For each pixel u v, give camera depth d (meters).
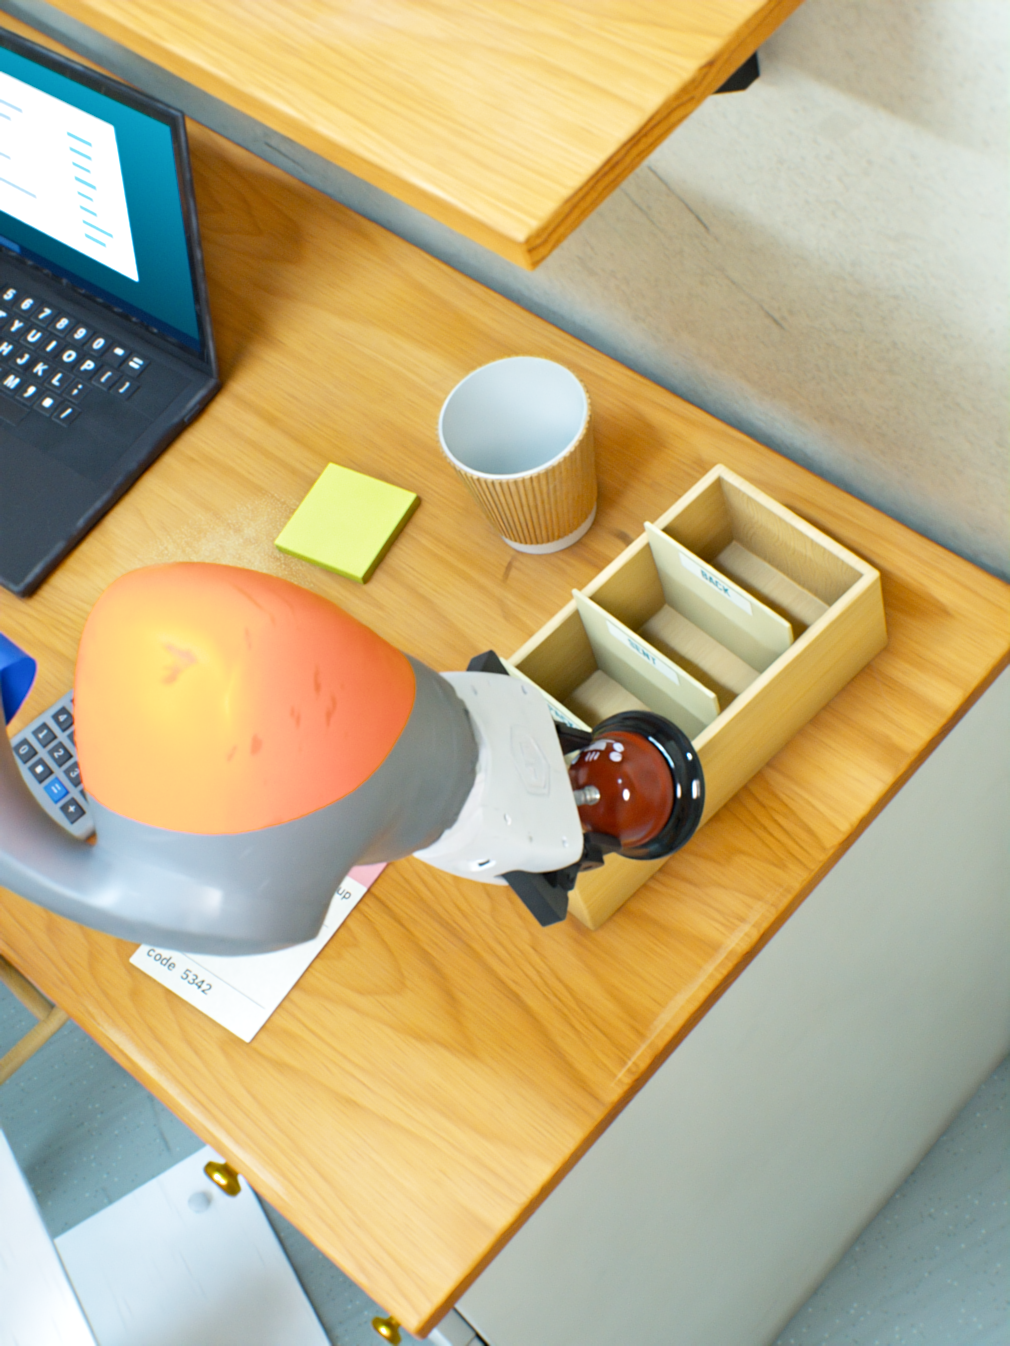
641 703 1.387
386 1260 1.246
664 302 1.463
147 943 0.889
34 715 1.503
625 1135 1.336
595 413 1.525
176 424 1.592
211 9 1.008
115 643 0.848
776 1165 1.614
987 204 1.116
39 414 1.625
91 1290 2.050
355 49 0.972
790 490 1.454
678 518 1.366
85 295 1.659
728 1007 1.352
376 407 1.574
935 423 1.326
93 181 1.560
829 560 1.335
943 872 1.536
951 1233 1.907
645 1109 1.338
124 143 1.506
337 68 0.968
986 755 1.468
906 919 1.530
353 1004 1.334
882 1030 1.633
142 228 1.552
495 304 1.598
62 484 1.584
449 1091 1.290
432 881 1.365
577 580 1.456
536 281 1.584
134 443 1.588
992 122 1.061
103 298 1.643
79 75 1.496
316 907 0.891
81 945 1.400
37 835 0.892
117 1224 2.078
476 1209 1.249
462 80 0.946
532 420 1.468
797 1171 1.665
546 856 1.057
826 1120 1.650
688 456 1.487
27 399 1.634
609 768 1.147
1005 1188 1.916
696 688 1.274
